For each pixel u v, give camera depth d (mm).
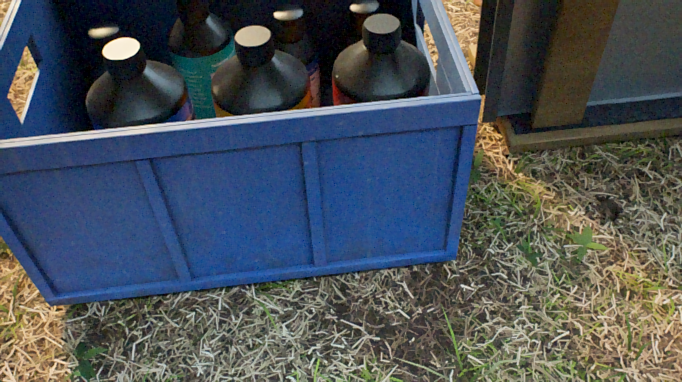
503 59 708
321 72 814
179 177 523
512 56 728
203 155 508
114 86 520
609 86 773
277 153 516
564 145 758
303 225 586
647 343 582
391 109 488
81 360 598
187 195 540
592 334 598
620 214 696
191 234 577
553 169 743
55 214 538
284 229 587
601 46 681
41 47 649
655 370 575
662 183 720
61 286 611
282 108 529
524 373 577
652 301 621
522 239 672
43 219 541
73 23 725
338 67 552
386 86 529
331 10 751
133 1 714
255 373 587
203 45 650
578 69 700
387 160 536
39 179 507
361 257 632
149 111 521
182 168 516
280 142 499
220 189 539
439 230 614
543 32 711
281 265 626
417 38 667
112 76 519
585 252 654
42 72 644
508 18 674
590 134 754
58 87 683
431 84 622
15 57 586
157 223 561
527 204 708
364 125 496
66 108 700
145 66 525
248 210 562
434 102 490
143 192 531
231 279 624
